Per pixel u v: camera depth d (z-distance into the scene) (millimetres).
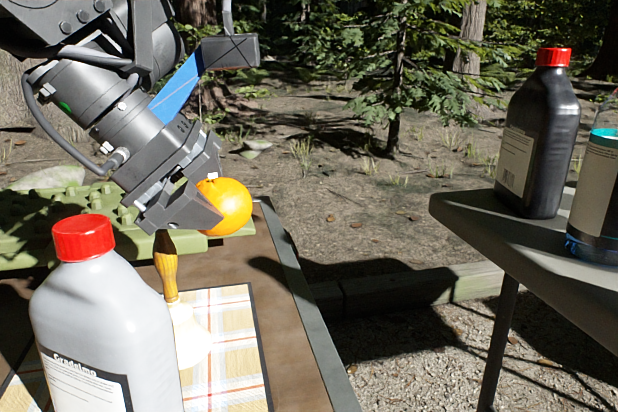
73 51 290
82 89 301
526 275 468
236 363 475
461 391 1219
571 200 639
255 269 678
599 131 462
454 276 1618
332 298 1482
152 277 651
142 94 329
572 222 465
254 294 611
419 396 1198
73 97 302
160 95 323
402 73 3385
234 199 362
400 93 3187
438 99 2953
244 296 601
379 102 3340
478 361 1336
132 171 315
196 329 487
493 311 1590
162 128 331
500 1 3093
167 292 461
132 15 306
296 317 561
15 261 553
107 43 323
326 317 1505
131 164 313
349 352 1367
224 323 542
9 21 306
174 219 321
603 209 428
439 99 2959
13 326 535
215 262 698
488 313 1578
